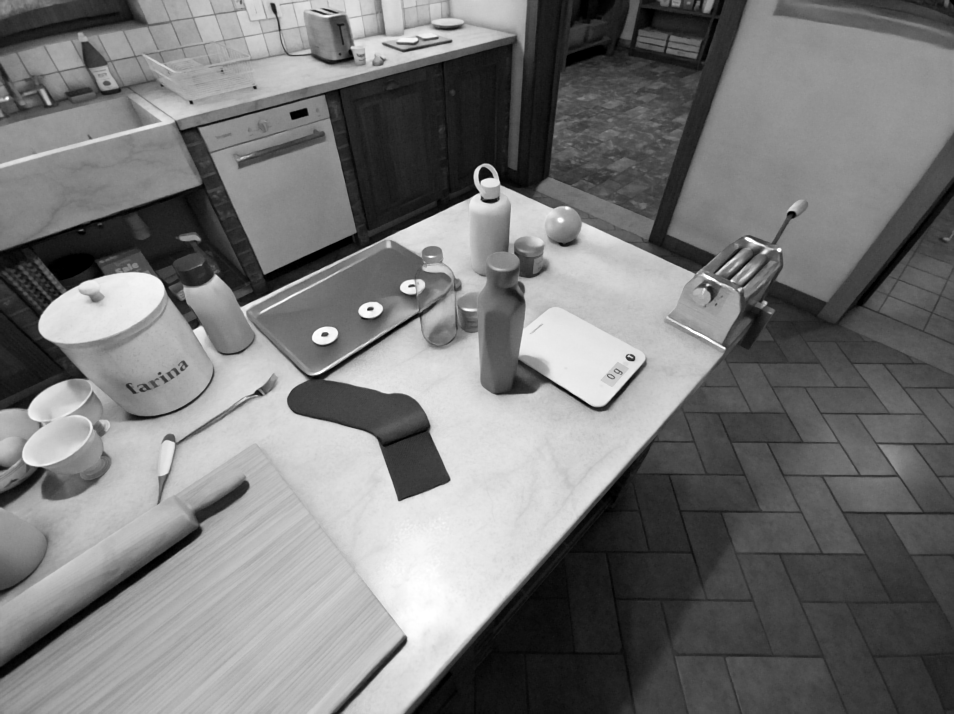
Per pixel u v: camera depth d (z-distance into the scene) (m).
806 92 1.830
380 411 0.754
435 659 0.516
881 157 1.768
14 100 1.758
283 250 2.352
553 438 0.719
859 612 1.342
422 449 0.703
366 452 0.704
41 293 1.746
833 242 2.039
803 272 2.196
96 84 1.935
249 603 0.541
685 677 1.237
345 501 0.649
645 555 1.462
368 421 0.740
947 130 1.593
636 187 3.211
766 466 1.677
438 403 0.769
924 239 2.727
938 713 1.163
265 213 2.178
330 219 2.450
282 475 0.678
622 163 3.488
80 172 1.587
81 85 1.903
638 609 1.353
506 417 0.748
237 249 2.183
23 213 1.540
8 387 1.811
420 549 0.601
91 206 1.661
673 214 2.528
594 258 1.058
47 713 0.469
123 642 0.515
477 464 0.688
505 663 1.264
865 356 2.059
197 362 0.760
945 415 1.829
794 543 1.482
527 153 3.041
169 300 0.708
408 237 1.127
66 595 0.506
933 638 1.290
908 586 1.388
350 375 0.814
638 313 0.923
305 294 0.973
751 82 1.945
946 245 2.679
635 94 4.625
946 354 2.065
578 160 3.529
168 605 0.541
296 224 2.325
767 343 2.122
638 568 1.434
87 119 1.870
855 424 1.804
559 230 1.046
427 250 0.732
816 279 2.171
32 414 0.660
